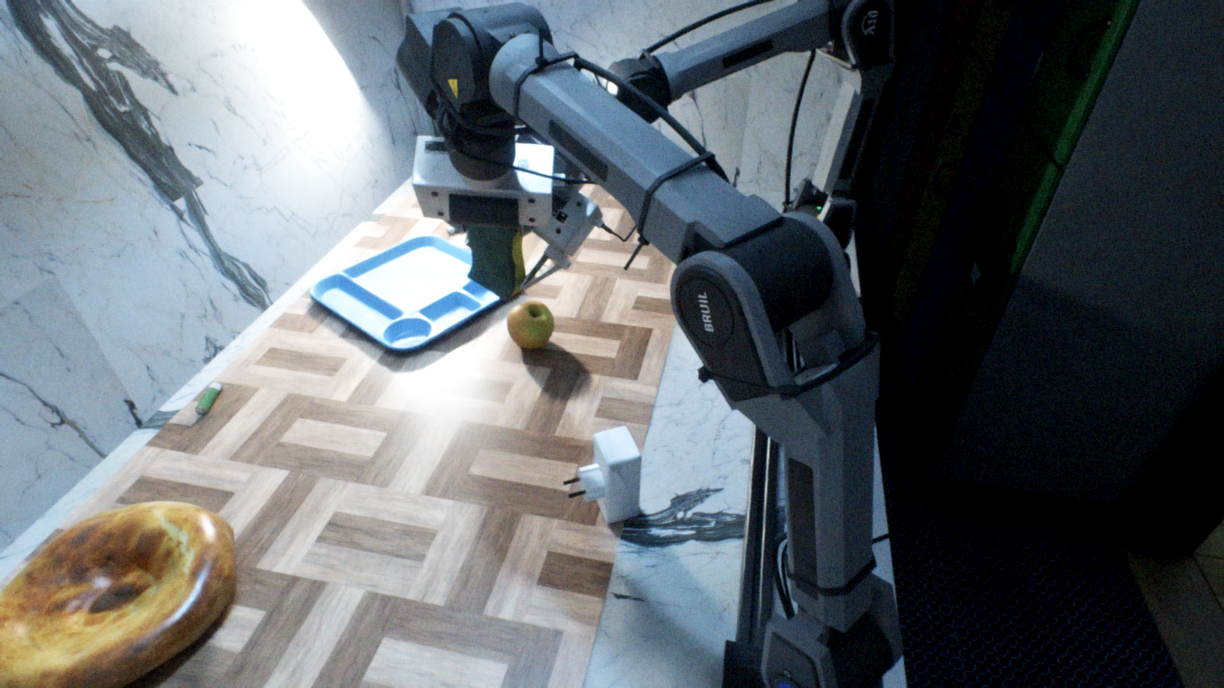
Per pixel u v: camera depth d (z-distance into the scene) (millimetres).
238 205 1000
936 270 2040
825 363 394
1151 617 1665
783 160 1395
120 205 815
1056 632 1634
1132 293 1460
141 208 844
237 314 1028
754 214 380
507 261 783
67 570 683
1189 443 1616
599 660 644
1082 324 1526
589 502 789
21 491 747
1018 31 1633
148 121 837
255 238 1043
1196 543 1767
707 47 773
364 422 891
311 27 1106
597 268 1193
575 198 784
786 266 360
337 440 865
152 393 896
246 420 893
